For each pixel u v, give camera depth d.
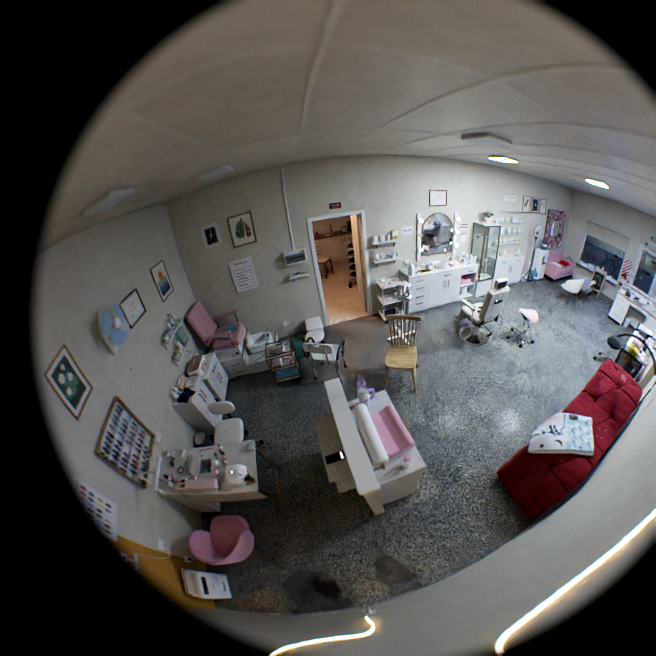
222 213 2.736
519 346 3.616
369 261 4.131
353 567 1.234
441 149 2.462
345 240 7.278
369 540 1.489
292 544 1.384
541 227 5.325
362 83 0.573
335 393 1.732
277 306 3.900
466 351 3.676
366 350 3.852
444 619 0.375
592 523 0.478
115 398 0.945
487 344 3.774
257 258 3.340
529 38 0.158
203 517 1.376
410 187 3.643
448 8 0.137
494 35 0.197
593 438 1.400
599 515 0.488
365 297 4.673
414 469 1.384
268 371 3.481
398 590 1.014
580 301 4.802
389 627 0.417
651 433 0.624
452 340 3.935
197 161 1.042
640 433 0.819
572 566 0.280
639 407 1.303
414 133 1.569
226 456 1.518
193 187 2.023
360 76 0.511
